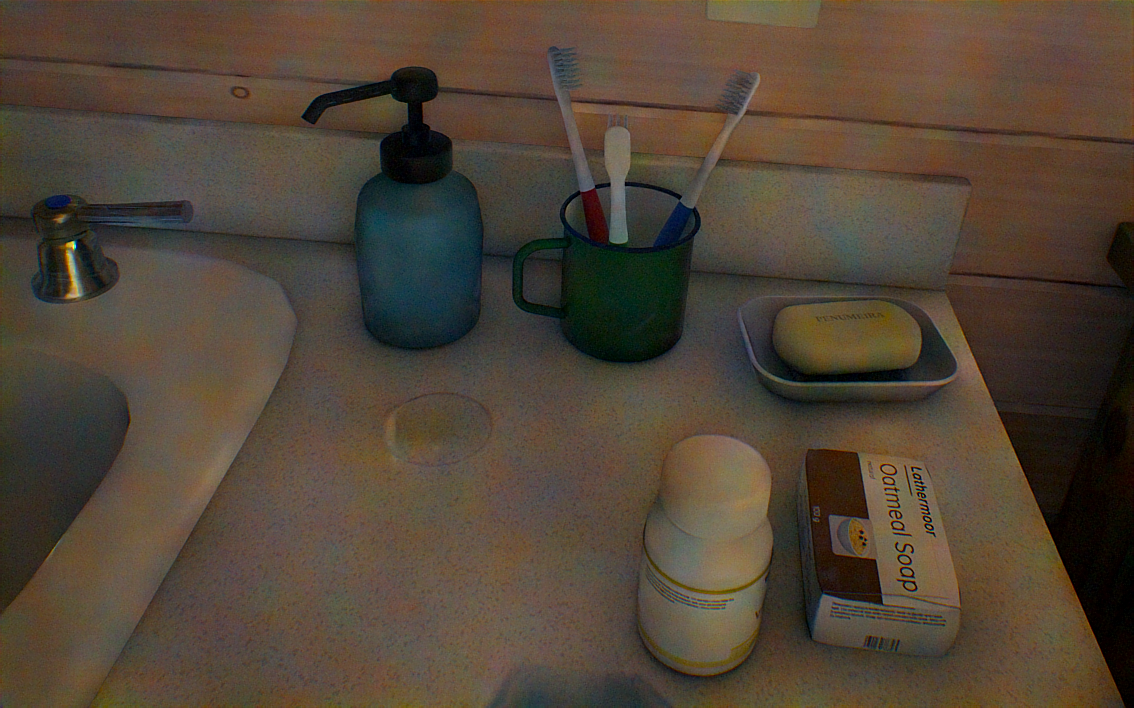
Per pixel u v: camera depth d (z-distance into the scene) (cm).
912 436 54.4
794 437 53.8
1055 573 46.3
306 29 63.3
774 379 54.7
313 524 46.3
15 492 59.4
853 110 63.8
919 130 64.7
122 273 62.1
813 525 43.9
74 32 64.3
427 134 55.2
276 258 66.8
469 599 43.1
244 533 45.6
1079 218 66.7
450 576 44.1
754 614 39.4
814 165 65.9
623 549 46.1
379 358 57.8
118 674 38.9
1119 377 71.1
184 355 55.2
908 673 41.1
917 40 61.4
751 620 39.4
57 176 67.5
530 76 64.0
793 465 51.8
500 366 57.8
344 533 45.9
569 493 49.0
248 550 44.7
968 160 65.1
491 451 51.4
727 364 59.2
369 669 39.8
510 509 47.9
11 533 58.9
